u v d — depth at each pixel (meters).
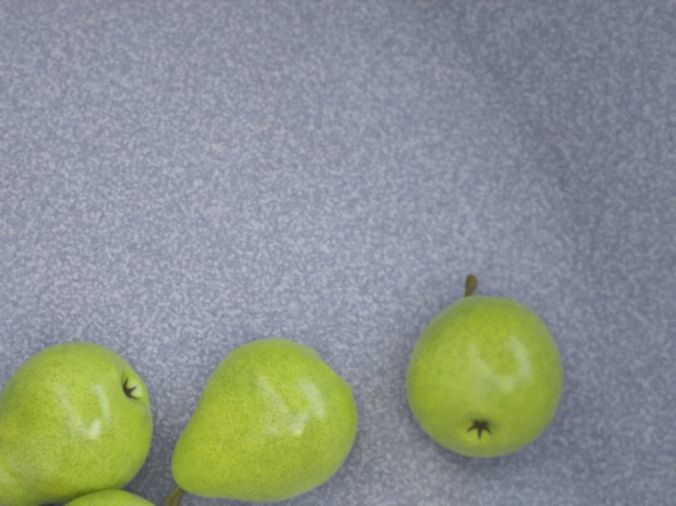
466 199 1.083
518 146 1.095
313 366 0.968
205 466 0.978
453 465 1.028
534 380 0.964
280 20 1.125
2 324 1.057
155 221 1.079
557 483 1.024
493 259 1.070
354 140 1.097
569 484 1.024
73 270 1.068
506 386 0.960
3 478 0.983
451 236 1.075
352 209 1.081
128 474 0.977
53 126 1.100
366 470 1.027
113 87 1.109
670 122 1.101
